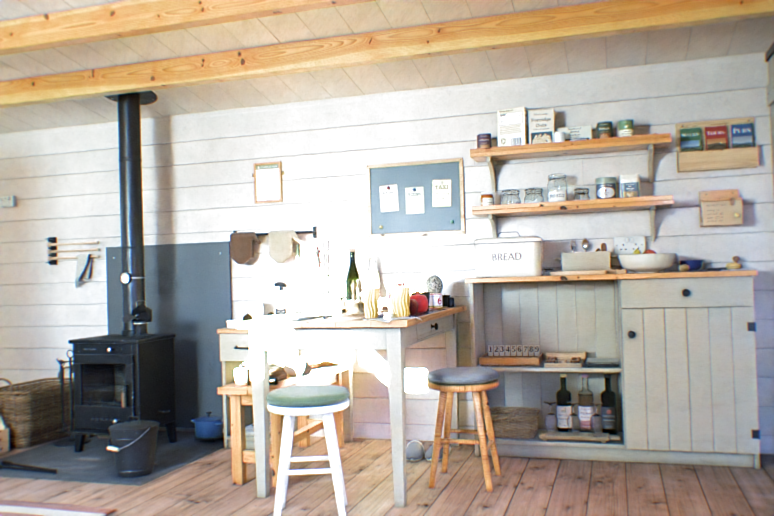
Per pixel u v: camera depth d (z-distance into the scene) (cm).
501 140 392.3
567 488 316.7
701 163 368.7
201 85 418.3
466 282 374.1
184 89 424.3
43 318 493.1
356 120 428.5
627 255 356.5
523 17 330.5
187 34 358.7
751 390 336.3
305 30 352.3
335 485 278.2
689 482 320.0
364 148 426.9
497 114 393.4
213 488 333.1
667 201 359.3
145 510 304.1
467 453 382.9
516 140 388.1
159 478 352.7
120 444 351.5
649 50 365.8
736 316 338.4
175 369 459.5
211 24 322.3
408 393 417.9
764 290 364.8
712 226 369.9
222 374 411.4
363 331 303.9
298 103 439.5
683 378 344.9
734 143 366.5
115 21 329.4
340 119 431.5
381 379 422.8
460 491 317.2
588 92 390.0
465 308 406.6
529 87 399.2
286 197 441.3
